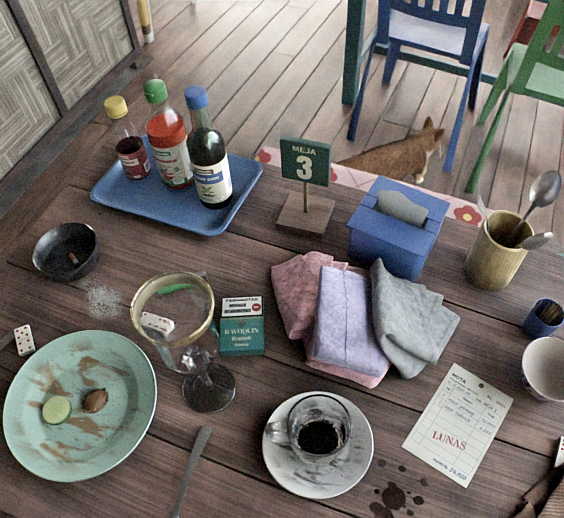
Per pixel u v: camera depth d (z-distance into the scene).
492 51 2.398
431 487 0.613
